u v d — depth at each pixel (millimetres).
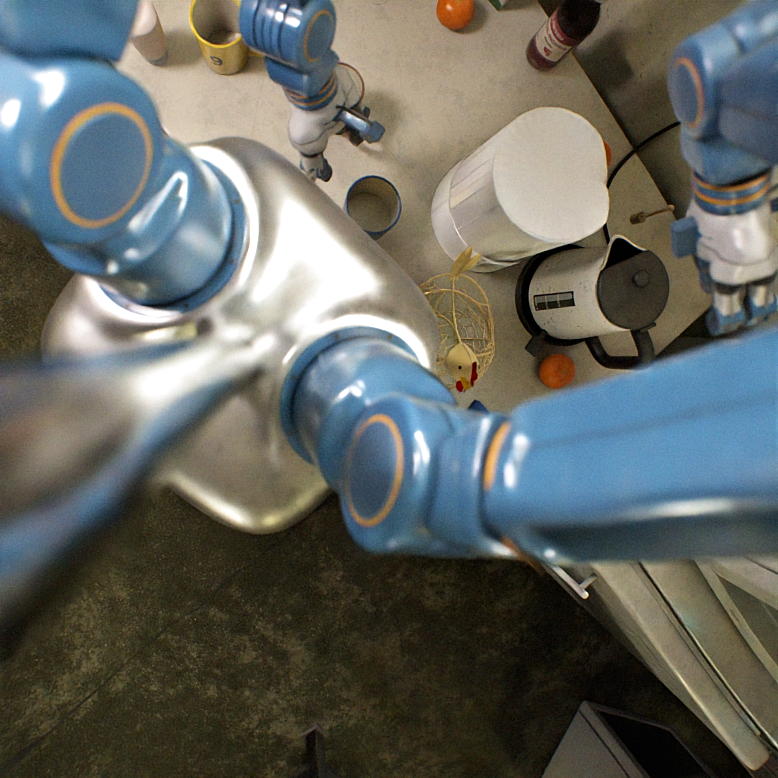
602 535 238
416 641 1829
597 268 742
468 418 366
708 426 196
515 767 1988
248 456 508
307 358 482
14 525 67
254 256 467
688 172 967
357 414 409
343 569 1743
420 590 1810
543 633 1934
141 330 464
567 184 662
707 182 384
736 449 182
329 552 1726
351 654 1784
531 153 647
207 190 405
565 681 1983
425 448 321
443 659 1860
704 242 432
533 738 1988
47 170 266
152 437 137
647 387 228
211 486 511
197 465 503
